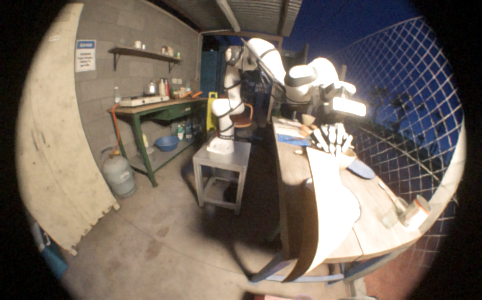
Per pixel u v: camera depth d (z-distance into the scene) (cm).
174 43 148.3
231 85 68.1
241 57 52.0
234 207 98.8
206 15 143.5
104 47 58.5
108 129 92.6
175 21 128.3
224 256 71.6
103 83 73.8
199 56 224.2
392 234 18.2
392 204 29.5
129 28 72.9
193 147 216.6
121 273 39.3
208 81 366.7
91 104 67.7
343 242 21.3
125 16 59.7
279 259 31.0
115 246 53.9
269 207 116.8
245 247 79.3
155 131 165.7
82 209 45.7
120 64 84.4
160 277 48.8
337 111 22.3
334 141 27.6
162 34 119.7
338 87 22.3
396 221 21.8
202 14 139.2
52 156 25.3
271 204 120.5
